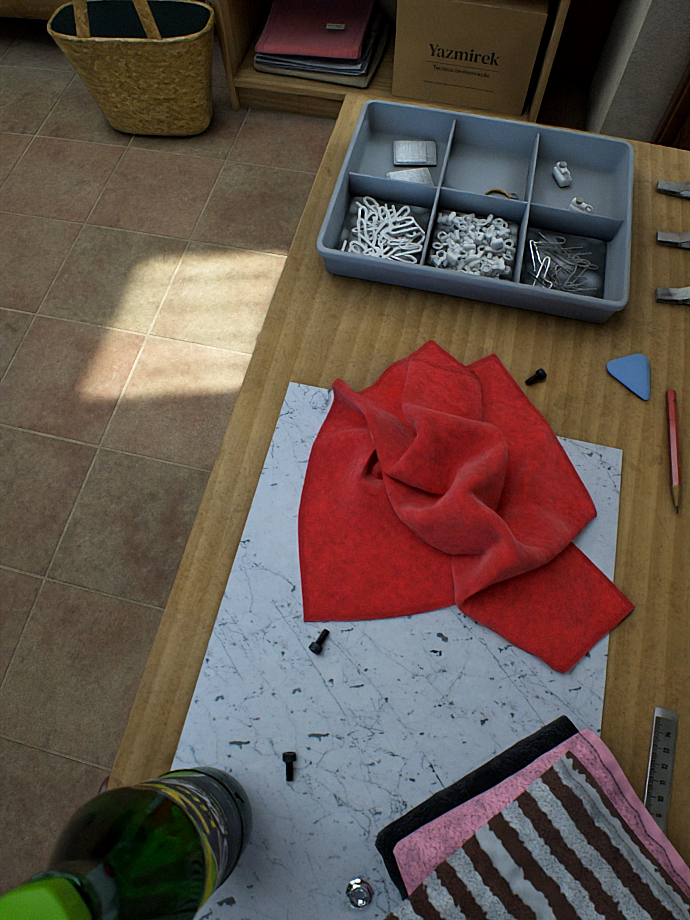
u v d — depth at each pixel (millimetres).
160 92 1547
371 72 1629
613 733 384
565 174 554
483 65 1483
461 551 409
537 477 437
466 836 327
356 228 536
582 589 414
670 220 552
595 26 1610
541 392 482
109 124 1740
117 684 1137
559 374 488
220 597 422
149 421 1353
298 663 402
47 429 1349
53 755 1088
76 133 1729
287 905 347
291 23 1631
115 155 1687
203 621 416
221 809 283
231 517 445
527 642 397
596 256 526
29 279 1518
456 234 529
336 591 416
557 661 392
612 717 388
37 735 1101
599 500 443
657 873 311
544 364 492
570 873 311
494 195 561
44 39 1919
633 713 388
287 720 388
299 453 461
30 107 1782
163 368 1406
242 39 1654
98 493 1288
